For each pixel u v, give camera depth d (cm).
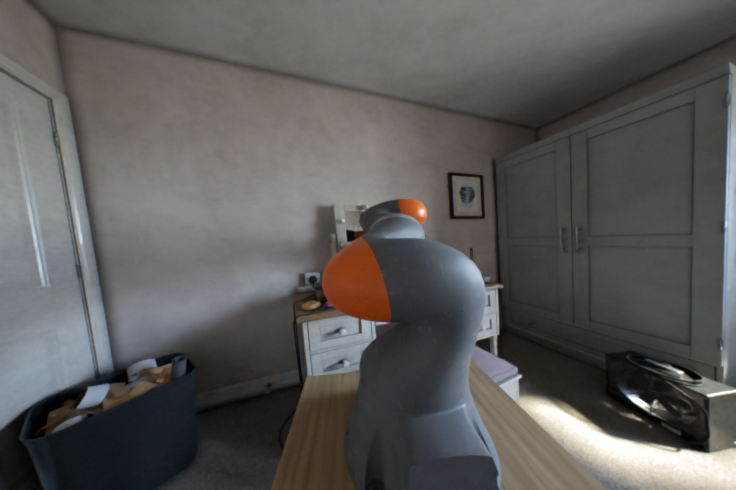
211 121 107.9
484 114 168.0
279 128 119.2
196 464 82.3
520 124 186.2
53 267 78.2
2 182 66.8
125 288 98.3
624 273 113.7
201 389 110.1
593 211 122.8
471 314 25.9
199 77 105.6
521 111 166.4
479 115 169.1
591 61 120.3
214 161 108.9
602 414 95.8
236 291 114.3
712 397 76.3
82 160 92.0
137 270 99.6
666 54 117.9
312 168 126.2
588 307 128.6
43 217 76.7
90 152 92.8
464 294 25.1
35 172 75.7
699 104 88.4
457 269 25.5
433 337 26.8
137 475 70.0
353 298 26.1
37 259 74.3
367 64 114.9
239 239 114.0
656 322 105.2
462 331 25.9
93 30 90.6
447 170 161.4
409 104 148.0
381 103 140.5
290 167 121.9
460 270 25.6
